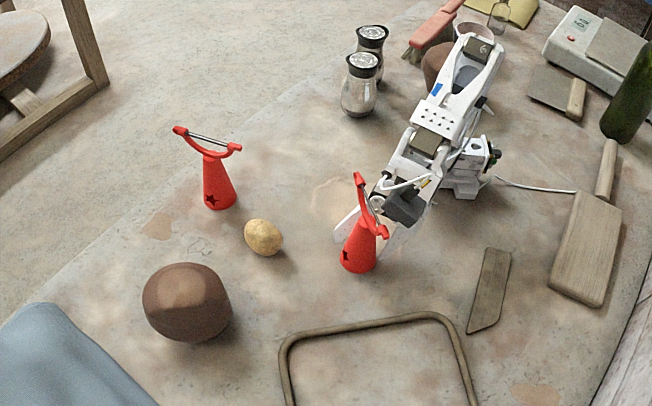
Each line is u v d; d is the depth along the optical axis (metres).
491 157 0.632
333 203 0.667
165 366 0.523
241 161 0.707
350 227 0.579
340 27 2.218
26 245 1.468
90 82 1.858
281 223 0.646
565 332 0.556
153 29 2.198
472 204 0.673
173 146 1.741
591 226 0.629
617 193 0.696
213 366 0.527
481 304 0.575
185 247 0.619
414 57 0.841
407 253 0.624
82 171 1.663
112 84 1.950
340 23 2.240
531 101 0.814
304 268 0.608
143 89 1.928
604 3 1.886
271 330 0.557
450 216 0.660
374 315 0.572
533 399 0.503
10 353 0.430
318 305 0.578
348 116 0.768
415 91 0.811
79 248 1.474
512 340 0.551
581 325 0.561
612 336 0.549
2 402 0.380
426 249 0.628
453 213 0.663
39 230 1.506
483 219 0.658
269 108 0.774
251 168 0.699
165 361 0.527
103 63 1.851
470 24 0.853
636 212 0.674
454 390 0.515
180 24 2.221
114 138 1.761
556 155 0.738
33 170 1.661
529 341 0.550
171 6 2.328
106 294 0.573
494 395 0.510
